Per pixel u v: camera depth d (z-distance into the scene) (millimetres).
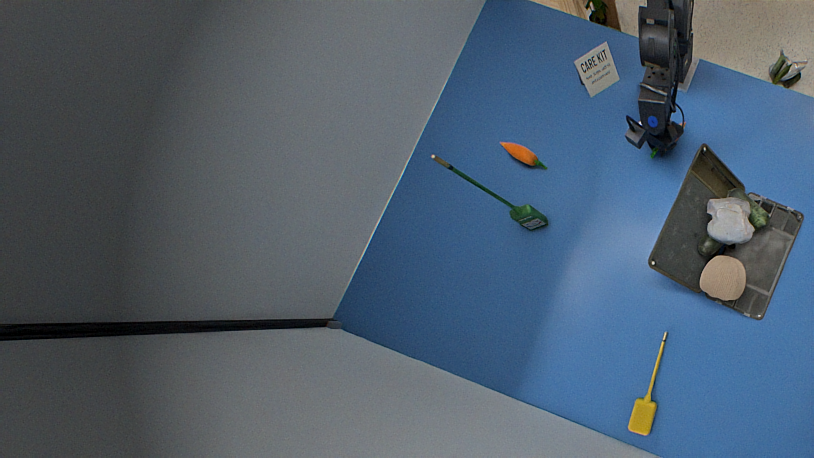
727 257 535
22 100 297
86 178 340
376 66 554
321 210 552
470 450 422
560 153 667
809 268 638
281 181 489
